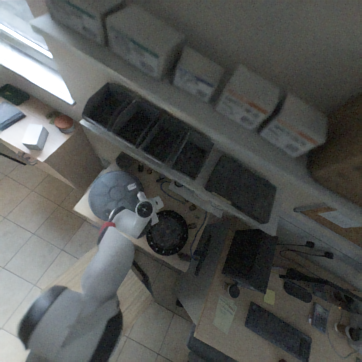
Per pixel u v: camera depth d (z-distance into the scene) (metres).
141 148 0.591
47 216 1.567
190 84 0.346
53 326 0.329
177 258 1.020
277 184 0.718
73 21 0.336
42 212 1.569
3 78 1.141
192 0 0.357
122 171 1.096
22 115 1.061
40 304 0.343
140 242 1.004
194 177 0.636
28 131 0.974
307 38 0.324
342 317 1.126
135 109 0.668
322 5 0.284
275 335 0.969
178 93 0.357
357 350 1.049
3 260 1.374
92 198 0.963
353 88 0.352
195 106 0.355
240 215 0.632
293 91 0.408
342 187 0.331
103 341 0.342
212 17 0.364
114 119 0.606
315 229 0.870
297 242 1.102
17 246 1.430
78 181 1.515
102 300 0.388
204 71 0.329
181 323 1.500
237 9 0.336
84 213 0.991
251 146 0.349
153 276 1.587
